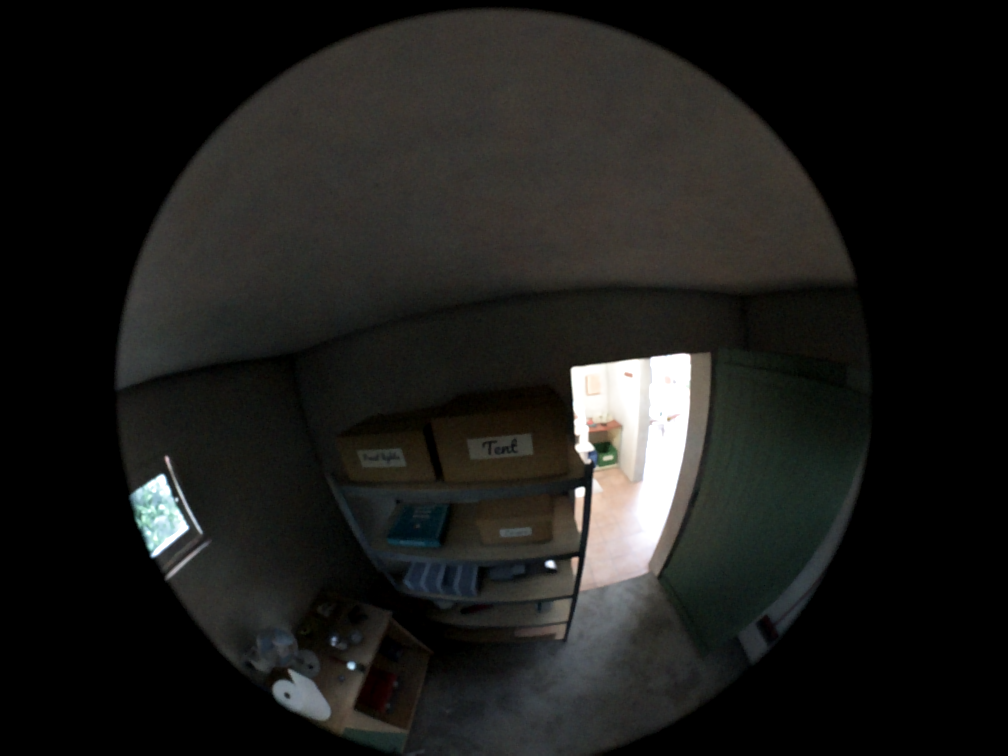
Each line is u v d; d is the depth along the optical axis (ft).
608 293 2.881
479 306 3.070
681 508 3.693
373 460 2.380
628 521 6.834
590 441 12.176
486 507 2.805
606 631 3.001
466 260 1.516
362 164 0.405
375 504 3.950
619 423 10.277
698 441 3.346
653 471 9.332
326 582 2.781
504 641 3.185
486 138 0.421
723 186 0.360
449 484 2.307
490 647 3.205
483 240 1.226
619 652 2.220
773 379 1.482
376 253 1.081
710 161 0.266
